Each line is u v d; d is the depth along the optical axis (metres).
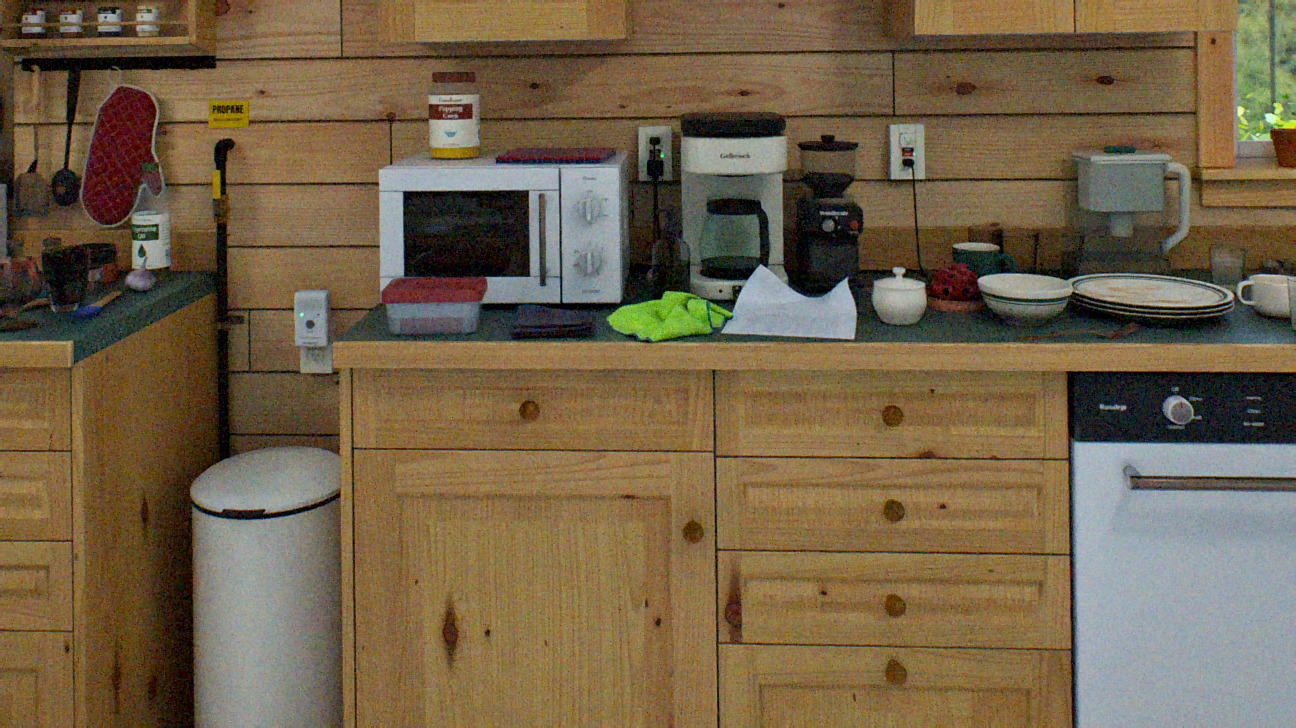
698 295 2.114
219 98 2.502
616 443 1.866
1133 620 1.803
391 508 1.889
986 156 2.400
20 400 1.931
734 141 2.100
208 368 2.426
